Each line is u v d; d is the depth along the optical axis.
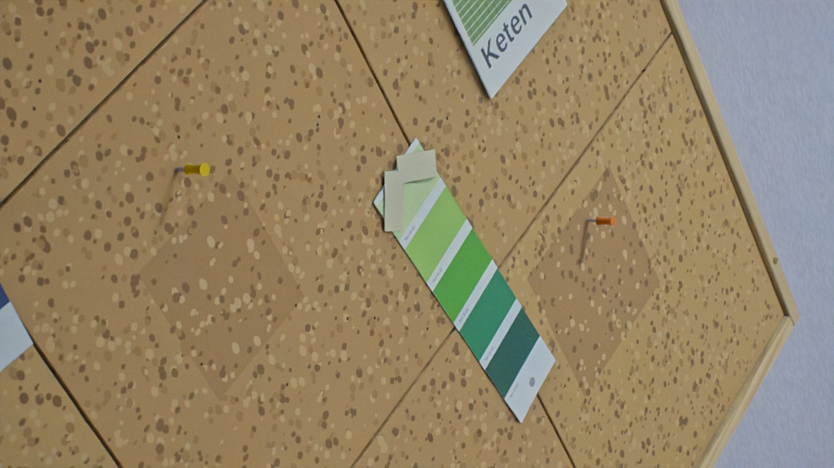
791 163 1.406
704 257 1.287
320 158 0.977
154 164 0.886
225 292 0.926
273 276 0.953
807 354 1.439
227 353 0.929
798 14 1.406
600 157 1.182
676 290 1.260
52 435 0.843
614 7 1.188
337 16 0.983
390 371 1.028
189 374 0.909
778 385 1.404
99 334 0.863
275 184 0.951
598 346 1.189
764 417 1.389
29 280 0.829
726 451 1.346
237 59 0.926
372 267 1.013
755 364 1.354
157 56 0.884
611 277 1.197
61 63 0.839
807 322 1.437
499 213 1.101
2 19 0.812
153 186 0.886
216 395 0.924
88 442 0.860
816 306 1.447
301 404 0.973
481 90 1.082
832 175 1.460
